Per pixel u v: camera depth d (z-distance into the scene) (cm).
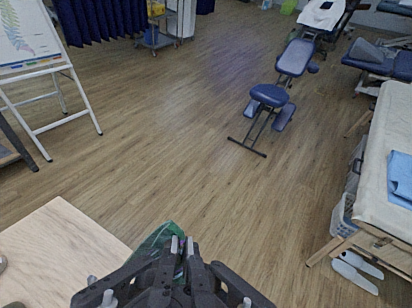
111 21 258.0
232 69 371.1
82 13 229.2
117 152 207.8
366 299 153.8
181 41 401.9
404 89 216.4
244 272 151.1
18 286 56.3
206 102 291.3
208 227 168.6
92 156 200.3
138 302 13.8
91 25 246.0
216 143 237.5
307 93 346.5
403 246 112.5
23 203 163.6
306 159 240.1
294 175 220.8
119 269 16.4
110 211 166.7
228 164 218.1
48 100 244.1
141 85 295.0
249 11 623.2
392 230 109.9
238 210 182.9
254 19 580.3
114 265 61.1
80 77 283.8
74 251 62.3
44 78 269.7
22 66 155.0
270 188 204.6
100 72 299.8
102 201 171.5
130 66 324.5
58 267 59.5
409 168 134.8
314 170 229.9
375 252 126.6
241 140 247.2
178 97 289.4
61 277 58.2
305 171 227.0
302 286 151.6
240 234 168.7
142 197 178.3
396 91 212.2
